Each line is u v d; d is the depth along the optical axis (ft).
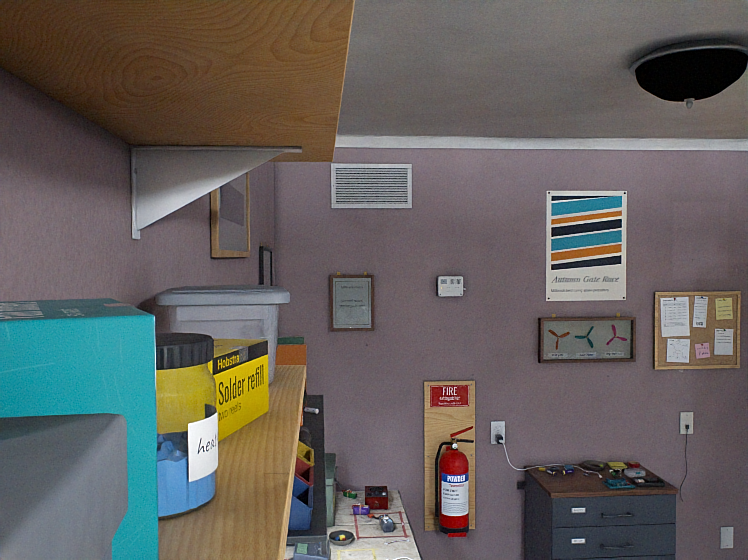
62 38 1.312
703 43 5.862
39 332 0.695
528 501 10.935
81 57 1.436
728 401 11.403
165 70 1.539
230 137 2.401
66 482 0.386
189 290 2.427
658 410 11.309
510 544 11.182
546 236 11.046
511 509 11.163
